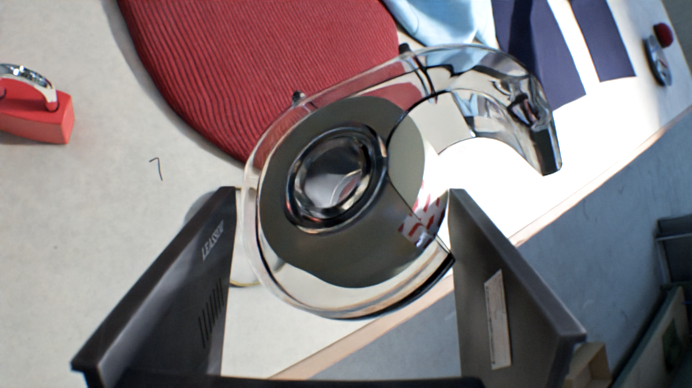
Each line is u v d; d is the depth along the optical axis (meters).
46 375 0.184
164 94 0.244
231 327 0.243
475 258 0.098
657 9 0.921
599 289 2.058
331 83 0.302
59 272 0.199
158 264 0.075
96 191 0.218
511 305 0.074
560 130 0.474
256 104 0.269
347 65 0.313
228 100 0.259
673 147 3.240
